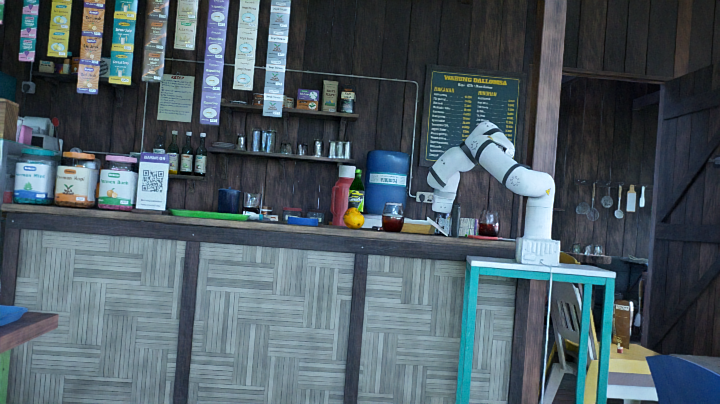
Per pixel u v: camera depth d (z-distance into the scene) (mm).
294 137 4377
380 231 2405
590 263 6785
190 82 4326
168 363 2257
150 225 2244
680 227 4174
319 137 4388
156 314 2255
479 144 2155
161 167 2324
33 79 4266
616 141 7180
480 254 2322
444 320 2324
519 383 2326
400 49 4433
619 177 7177
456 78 4443
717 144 3865
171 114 4314
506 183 2069
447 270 2326
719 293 3760
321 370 2292
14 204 2234
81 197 2285
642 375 2506
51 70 4138
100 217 2254
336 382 2298
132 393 2246
